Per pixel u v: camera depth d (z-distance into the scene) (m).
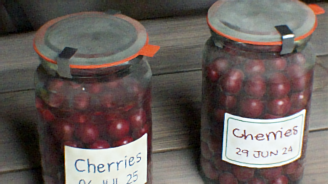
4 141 0.799
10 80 0.901
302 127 0.694
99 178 0.656
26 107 0.853
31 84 0.893
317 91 0.877
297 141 0.697
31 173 0.754
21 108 0.851
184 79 0.901
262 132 0.677
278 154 0.691
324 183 0.738
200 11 1.074
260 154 0.688
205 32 0.999
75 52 0.614
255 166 0.694
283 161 0.697
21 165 0.765
